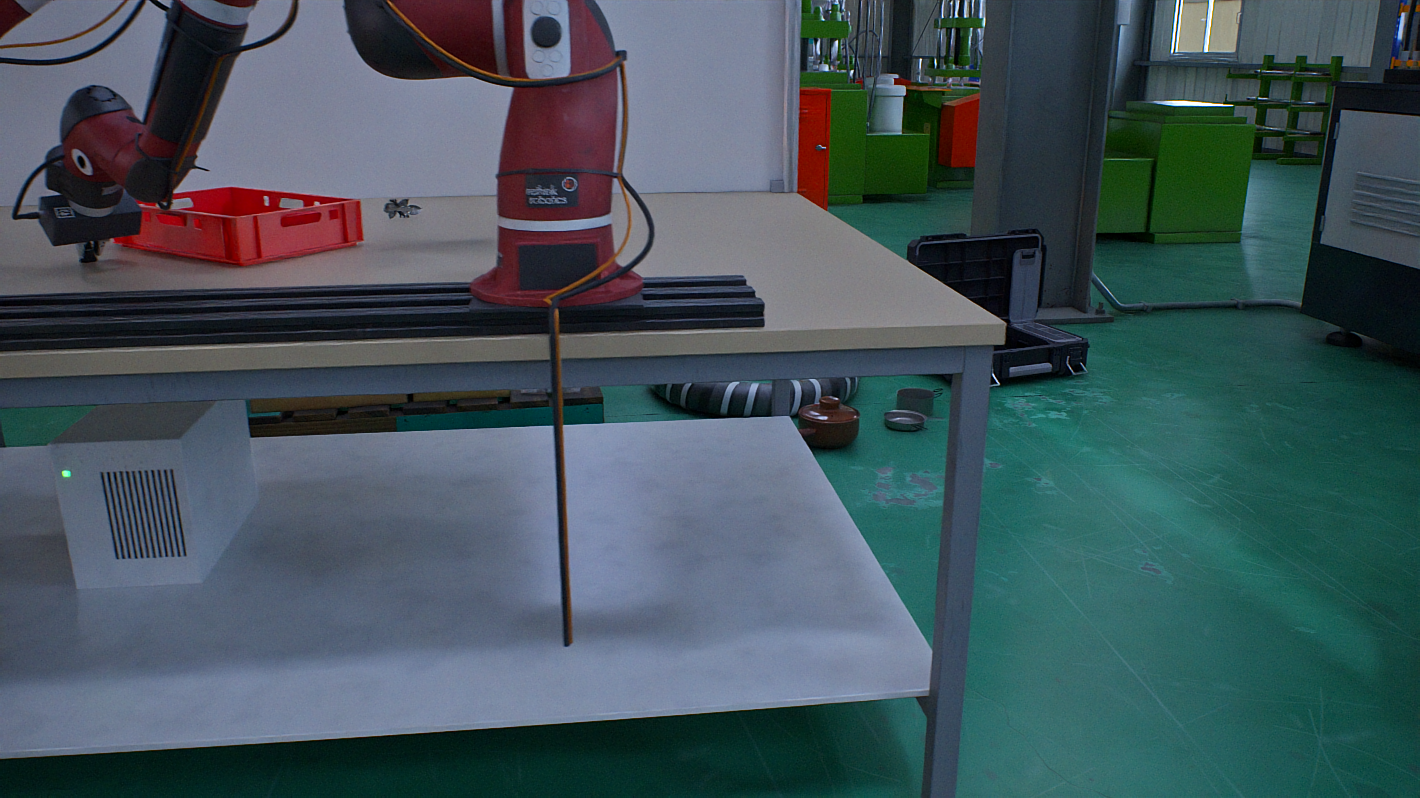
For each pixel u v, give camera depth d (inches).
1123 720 72.49
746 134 98.37
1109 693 75.58
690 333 50.21
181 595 69.97
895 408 136.10
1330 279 167.25
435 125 94.59
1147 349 163.36
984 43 174.71
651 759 68.57
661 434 99.88
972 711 73.59
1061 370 147.93
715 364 51.23
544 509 83.54
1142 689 76.03
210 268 64.79
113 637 64.83
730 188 99.65
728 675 61.39
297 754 68.74
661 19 94.43
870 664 62.50
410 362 48.89
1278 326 177.51
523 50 47.72
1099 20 171.50
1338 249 165.18
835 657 63.23
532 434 99.80
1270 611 86.59
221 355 47.67
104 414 73.02
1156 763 68.02
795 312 53.96
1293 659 79.65
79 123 58.65
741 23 95.41
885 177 318.16
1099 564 94.74
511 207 49.31
